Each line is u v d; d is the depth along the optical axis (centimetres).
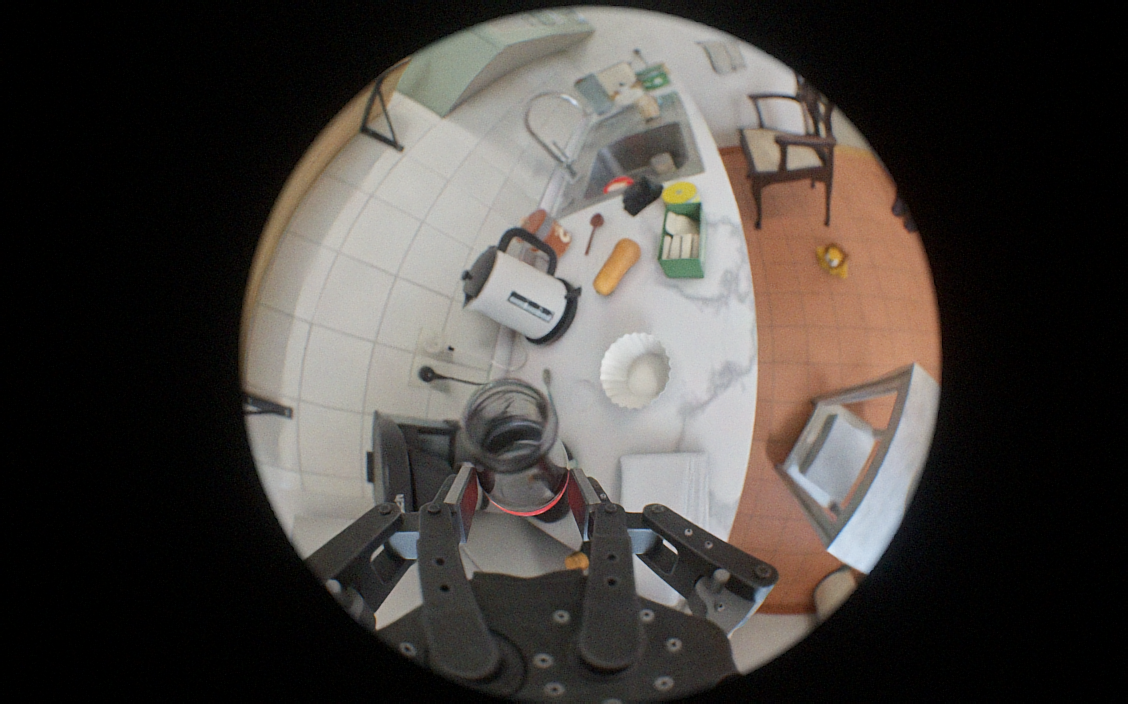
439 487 23.2
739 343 30.1
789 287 92.6
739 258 32.2
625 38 46.5
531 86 53.5
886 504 11.3
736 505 24.4
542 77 56.2
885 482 13.4
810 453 61.8
